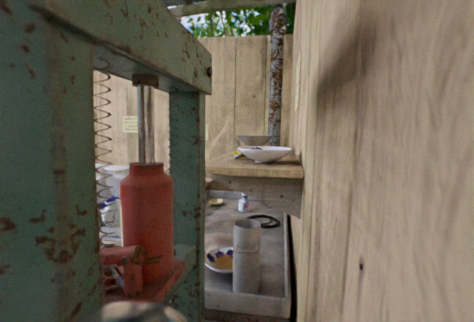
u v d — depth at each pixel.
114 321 0.091
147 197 0.391
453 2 0.108
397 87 0.145
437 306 0.109
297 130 1.086
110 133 2.524
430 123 0.111
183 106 0.575
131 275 0.364
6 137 0.216
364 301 0.187
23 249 0.224
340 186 0.277
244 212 1.704
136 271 0.372
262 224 1.485
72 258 0.228
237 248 0.790
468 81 0.094
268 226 1.446
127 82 2.442
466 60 0.096
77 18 0.210
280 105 1.990
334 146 0.317
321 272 0.373
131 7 0.281
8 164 0.218
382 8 0.172
